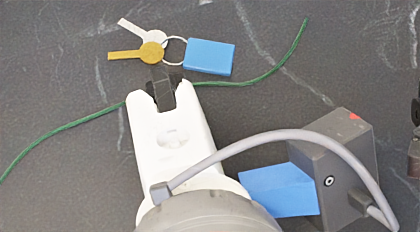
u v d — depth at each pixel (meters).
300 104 0.676
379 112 0.676
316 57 0.695
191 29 0.700
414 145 0.388
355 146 0.477
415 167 0.378
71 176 0.641
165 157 0.474
